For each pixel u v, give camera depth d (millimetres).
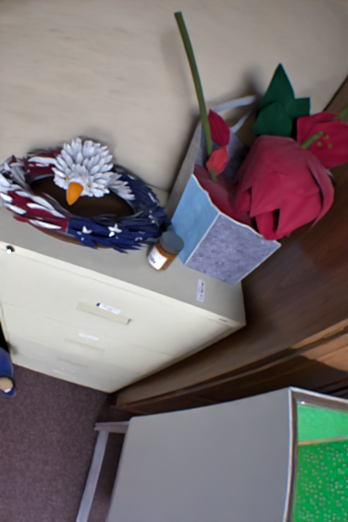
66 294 720
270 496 275
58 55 552
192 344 797
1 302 883
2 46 537
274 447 321
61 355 1241
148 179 863
